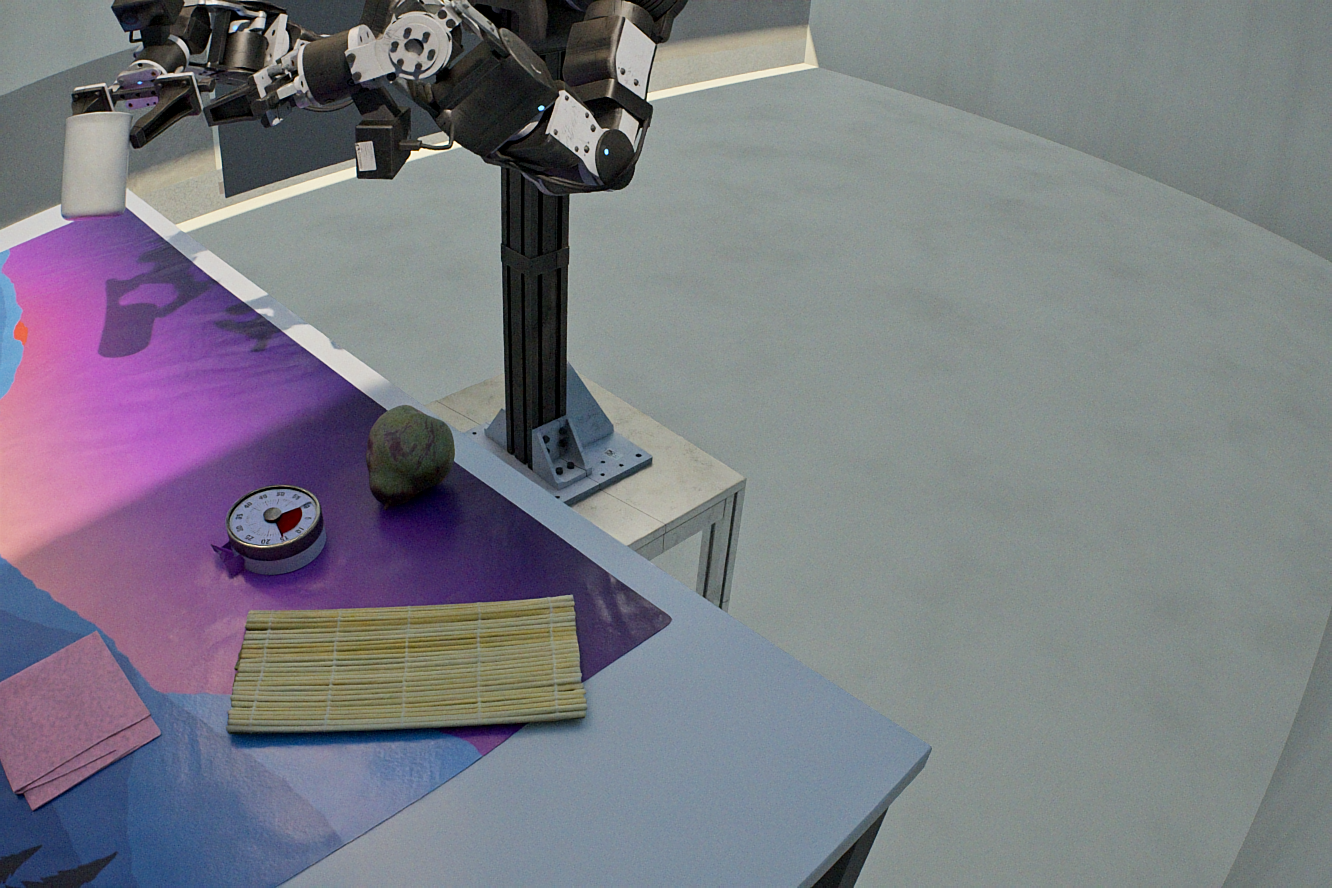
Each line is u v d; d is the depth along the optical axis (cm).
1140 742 159.8
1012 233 355.7
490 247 312.4
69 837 50.1
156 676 62.9
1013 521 211.9
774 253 321.0
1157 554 204.3
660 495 136.4
